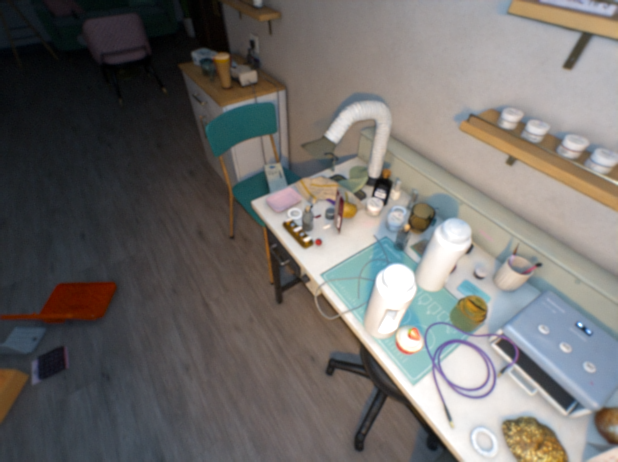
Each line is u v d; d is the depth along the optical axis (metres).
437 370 0.735
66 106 3.197
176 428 1.297
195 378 1.431
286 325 1.611
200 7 3.833
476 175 0.984
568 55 0.678
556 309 0.736
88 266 1.848
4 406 1.316
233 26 1.944
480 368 0.742
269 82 1.744
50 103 3.237
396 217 1.025
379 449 1.257
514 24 0.735
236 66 1.714
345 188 1.172
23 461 1.217
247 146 1.819
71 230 2.040
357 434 1.216
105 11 4.110
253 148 1.853
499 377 0.723
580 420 0.671
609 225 0.747
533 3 0.590
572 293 0.811
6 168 2.481
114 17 2.698
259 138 1.832
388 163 1.184
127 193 2.295
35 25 4.051
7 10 3.836
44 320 1.498
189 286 1.763
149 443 1.261
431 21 0.896
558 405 0.669
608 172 0.652
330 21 1.230
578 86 0.686
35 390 1.389
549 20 0.578
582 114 0.701
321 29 1.292
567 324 0.710
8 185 2.340
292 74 1.618
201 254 1.919
